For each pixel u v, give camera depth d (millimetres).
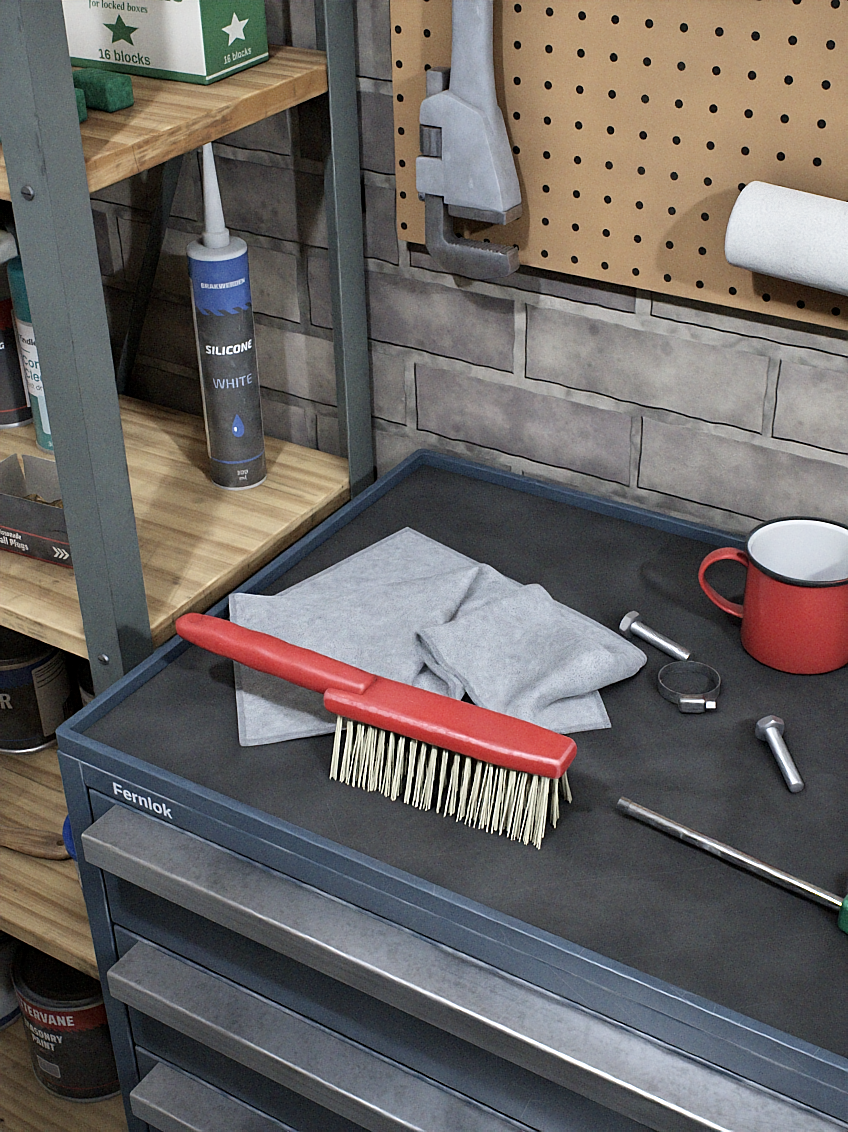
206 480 1374
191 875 970
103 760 1012
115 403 1072
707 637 1119
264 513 1323
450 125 1126
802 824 950
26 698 1623
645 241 1132
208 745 1028
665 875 915
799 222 1006
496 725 942
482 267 1171
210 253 1247
